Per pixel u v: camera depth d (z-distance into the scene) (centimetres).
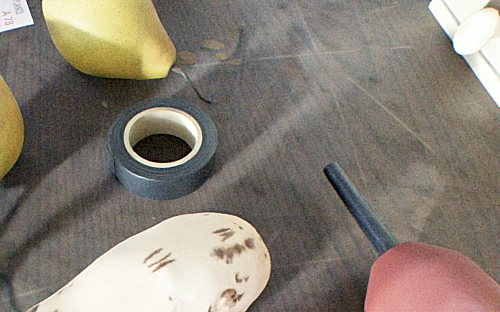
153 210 25.8
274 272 23.9
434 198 25.6
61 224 25.7
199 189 26.4
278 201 25.8
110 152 25.5
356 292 23.2
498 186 25.8
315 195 25.9
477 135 27.6
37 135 28.6
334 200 25.7
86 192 26.6
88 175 27.1
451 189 25.8
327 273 23.7
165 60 27.7
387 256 20.3
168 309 16.8
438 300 17.2
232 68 30.6
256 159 27.1
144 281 16.9
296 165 26.8
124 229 25.4
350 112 28.6
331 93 29.3
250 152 27.4
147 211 25.8
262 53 31.2
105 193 26.5
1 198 26.6
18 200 26.5
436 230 24.6
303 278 23.7
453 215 25.0
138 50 26.9
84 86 30.3
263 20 32.8
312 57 30.9
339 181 23.8
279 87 29.7
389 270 19.5
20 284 24.1
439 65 30.5
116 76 28.7
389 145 27.3
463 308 16.6
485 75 29.2
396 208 25.3
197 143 25.5
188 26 32.7
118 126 26.3
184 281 17.1
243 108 29.0
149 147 27.9
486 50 29.1
